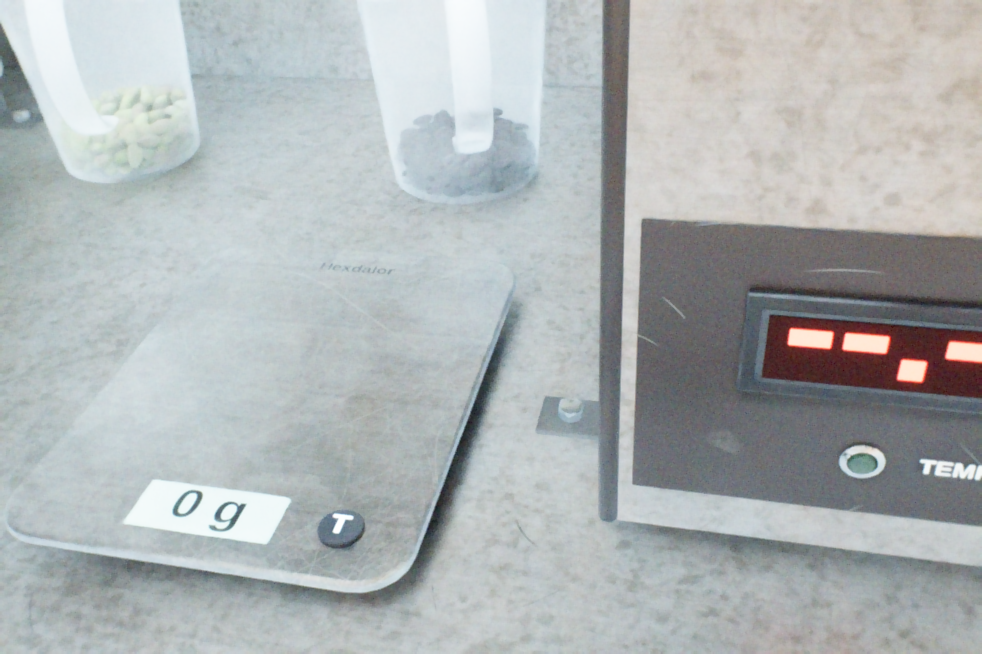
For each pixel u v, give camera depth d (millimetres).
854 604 356
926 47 251
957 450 320
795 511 353
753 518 360
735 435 337
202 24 788
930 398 307
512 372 476
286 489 396
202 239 597
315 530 377
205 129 727
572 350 487
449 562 384
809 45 258
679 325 316
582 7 711
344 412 432
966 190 271
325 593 375
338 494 391
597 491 409
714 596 363
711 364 322
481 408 456
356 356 464
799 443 333
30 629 370
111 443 424
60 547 384
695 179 287
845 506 344
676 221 295
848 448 328
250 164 676
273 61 793
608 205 296
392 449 411
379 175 651
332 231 595
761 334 307
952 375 299
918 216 278
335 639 358
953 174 269
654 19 263
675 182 289
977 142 262
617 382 336
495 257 560
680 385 330
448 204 614
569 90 744
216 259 542
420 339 471
